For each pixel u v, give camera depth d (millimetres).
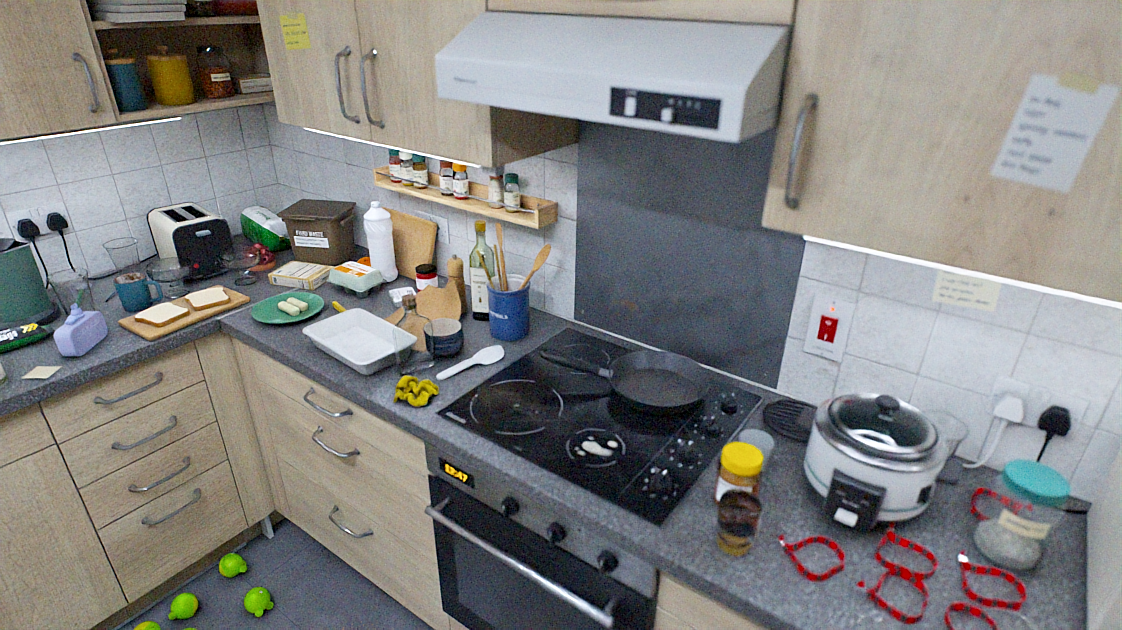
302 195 2464
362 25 1465
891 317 1329
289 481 2084
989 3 800
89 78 1637
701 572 1073
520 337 1756
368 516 1830
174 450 1888
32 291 1759
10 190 1863
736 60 912
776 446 1369
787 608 1013
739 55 918
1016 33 796
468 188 1898
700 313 1598
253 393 1990
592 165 1624
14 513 1595
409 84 1447
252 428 2083
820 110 961
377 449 1651
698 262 1548
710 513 1193
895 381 1374
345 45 1524
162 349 1739
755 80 890
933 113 878
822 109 959
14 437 1549
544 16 1153
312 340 1696
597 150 1598
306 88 1673
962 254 921
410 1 1354
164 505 1912
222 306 1876
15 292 1722
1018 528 1047
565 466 1294
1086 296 886
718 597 1063
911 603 1025
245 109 2345
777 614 1004
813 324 1425
